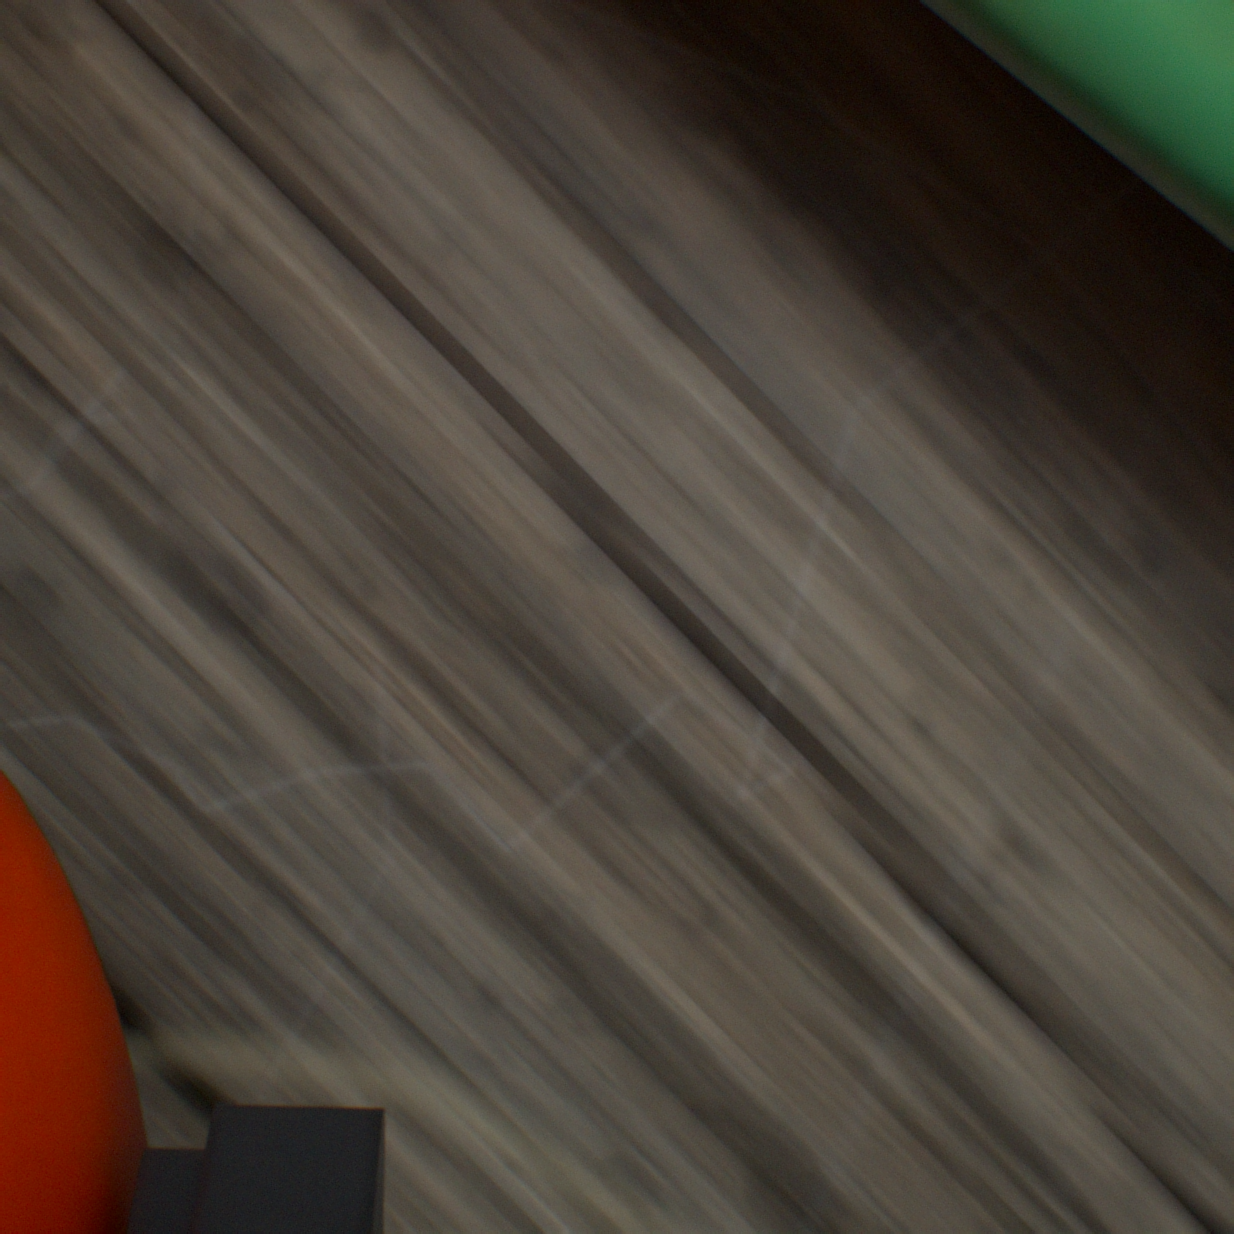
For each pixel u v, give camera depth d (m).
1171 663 0.110
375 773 0.120
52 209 0.115
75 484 0.119
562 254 0.111
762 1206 0.122
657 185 0.109
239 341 0.115
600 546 0.114
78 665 0.122
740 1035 0.120
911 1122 0.119
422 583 0.117
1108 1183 0.118
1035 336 0.107
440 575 0.116
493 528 0.115
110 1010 0.109
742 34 0.106
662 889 0.119
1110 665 0.111
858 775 0.115
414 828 0.121
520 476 0.114
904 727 0.114
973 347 0.108
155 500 0.118
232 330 0.115
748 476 0.112
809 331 0.109
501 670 0.117
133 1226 0.098
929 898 0.116
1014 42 0.088
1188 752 0.111
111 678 0.122
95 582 0.120
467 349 0.113
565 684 0.117
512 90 0.109
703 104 0.107
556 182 0.110
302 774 0.121
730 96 0.107
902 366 0.109
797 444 0.111
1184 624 0.109
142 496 0.119
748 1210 0.123
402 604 0.117
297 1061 0.126
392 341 0.114
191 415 0.117
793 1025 0.119
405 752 0.119
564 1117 0.123
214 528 0.118
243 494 0.117
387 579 0.117
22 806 0.109
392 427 0.115
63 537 0.120
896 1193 0.121
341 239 0.113
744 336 0.110
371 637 0.118
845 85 0.106
